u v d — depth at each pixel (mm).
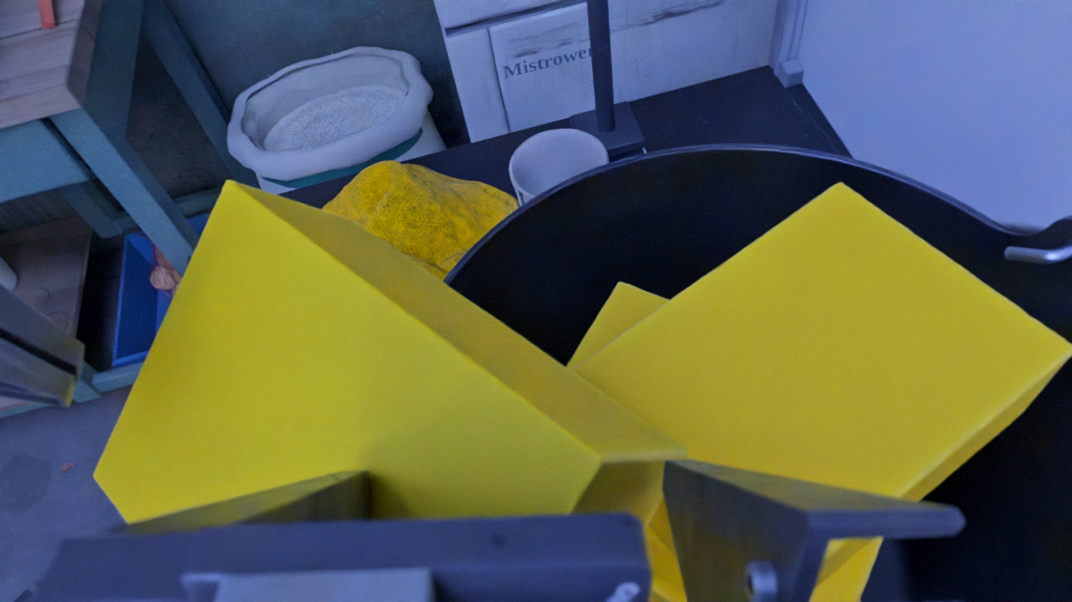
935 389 277
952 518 95
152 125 1758
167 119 1754
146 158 1826
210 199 1857
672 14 1095
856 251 313
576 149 652
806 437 274
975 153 536
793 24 743
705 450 277
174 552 94
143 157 1822
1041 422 385
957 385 276
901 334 290
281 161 1375
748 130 749
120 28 1303
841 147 720
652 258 487
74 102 1014
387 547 88
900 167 636
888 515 96
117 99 1224
